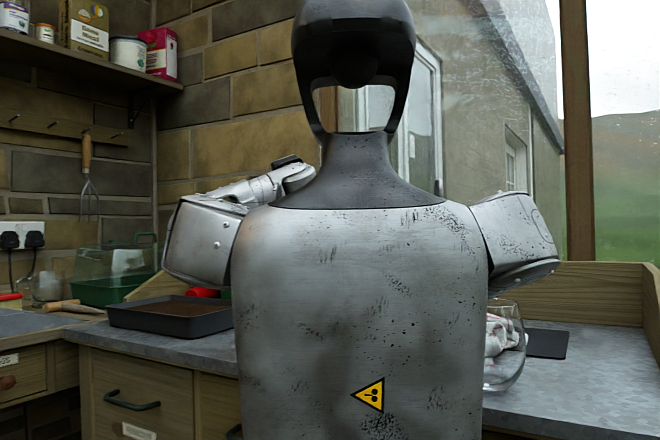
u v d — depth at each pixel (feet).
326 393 1.113
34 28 4.689
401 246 1.110
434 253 1.107
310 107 1.436
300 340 1.111
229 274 1.273
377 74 1.397
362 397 1.109
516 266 1.218
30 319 3.338
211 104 5.399
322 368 1.110
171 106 5.759
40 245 4.564
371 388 1.107
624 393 1.933
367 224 1.127
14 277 4.476
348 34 1.159
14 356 3.253
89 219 4.935
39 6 4.712
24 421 4.520
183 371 2.914
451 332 1.105
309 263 1.113
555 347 2.649
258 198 1.974
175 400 2.955
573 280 3.338
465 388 1.116
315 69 1.381
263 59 4.984
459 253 1.117
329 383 1.111
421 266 1.103
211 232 1.249
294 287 1.112
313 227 1.130
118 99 5.512
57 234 4.857
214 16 5.383
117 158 5.500
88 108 5.179
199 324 3.089
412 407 1.108
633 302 3.140
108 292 4.175
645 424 1.626
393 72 1.391
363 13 1.124
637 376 2.139
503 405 1.854
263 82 4.992
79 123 5.001
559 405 1.833
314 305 1.107
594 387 2.019
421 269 1.102
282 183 2.039
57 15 4.875
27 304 4.564
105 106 5.370
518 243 1.214
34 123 4.586
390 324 1.100
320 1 1.149
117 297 4.157
